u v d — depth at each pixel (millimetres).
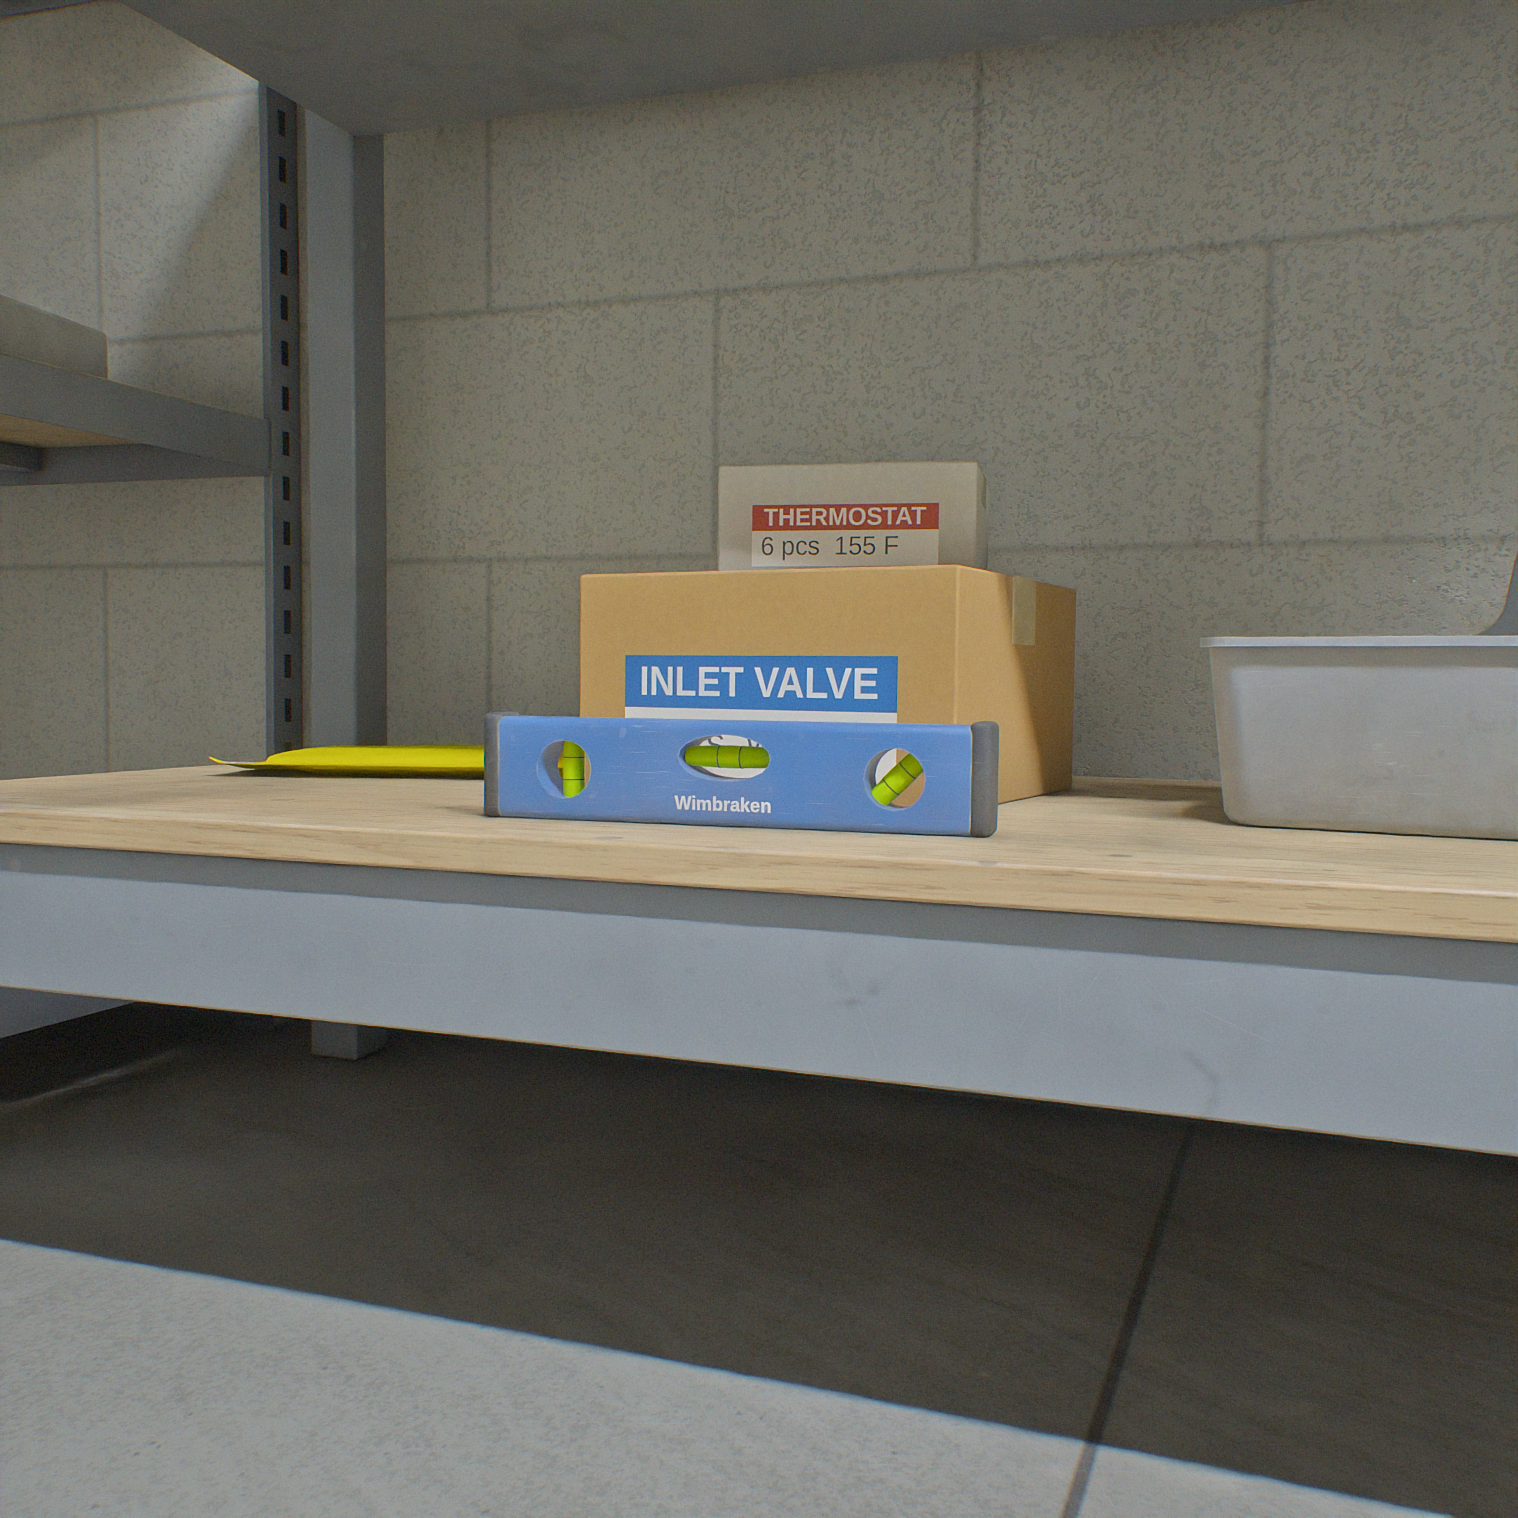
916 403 1104
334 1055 1201
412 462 1261
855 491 793
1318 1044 500
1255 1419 635
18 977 704
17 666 1425
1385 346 990
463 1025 618
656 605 789
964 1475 586
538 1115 1052
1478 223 968
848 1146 990
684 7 930
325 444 1179
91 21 1358
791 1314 730
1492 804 623
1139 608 1053
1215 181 1023
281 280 1269
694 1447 604
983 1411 637
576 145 1193
